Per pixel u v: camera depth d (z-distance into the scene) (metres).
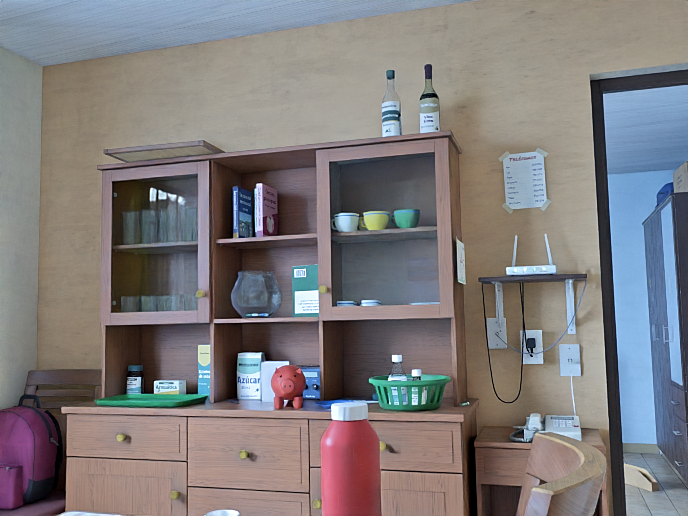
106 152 2.610
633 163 5.636
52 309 3.154
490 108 2.646
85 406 2.564
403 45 2.769
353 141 2.481
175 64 3.071
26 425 2.603
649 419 5.804
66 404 2.990
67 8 2.693
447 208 2.377
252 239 2.620
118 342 2.833
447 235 2.370
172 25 2.864
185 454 2.425
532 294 2.545
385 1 2.689
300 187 2.834
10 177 3.055
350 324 2.725
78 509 2.530
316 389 2.613
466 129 2.666
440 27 2.731
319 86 2.859
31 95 3.203
